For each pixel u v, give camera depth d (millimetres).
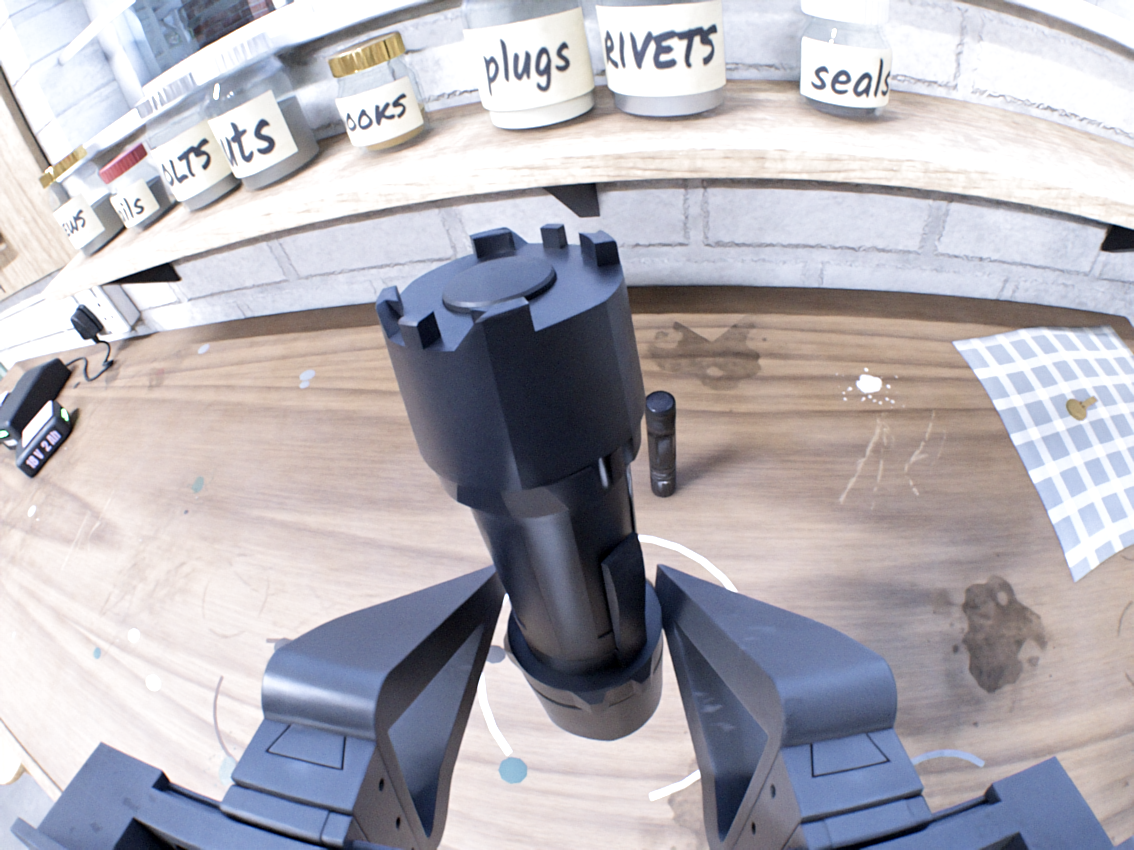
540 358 64
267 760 56
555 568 90
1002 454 322
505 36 248
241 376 543
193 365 585
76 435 559
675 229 459
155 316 658
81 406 605
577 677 118
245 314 631
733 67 330
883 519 316
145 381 594
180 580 377
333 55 280
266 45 286
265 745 58
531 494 76
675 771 247
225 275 576
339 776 56
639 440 85
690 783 241
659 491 355
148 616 356
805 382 401
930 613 269
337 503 404
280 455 450
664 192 431
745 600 101
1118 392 322
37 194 442
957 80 283
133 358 647
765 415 388
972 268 412
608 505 88
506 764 263
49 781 247
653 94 266
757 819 63
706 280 498
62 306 667
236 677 315
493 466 71
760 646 77
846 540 314
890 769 53
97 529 433
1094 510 270
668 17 227
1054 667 219
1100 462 290
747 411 394
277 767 55
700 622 99
